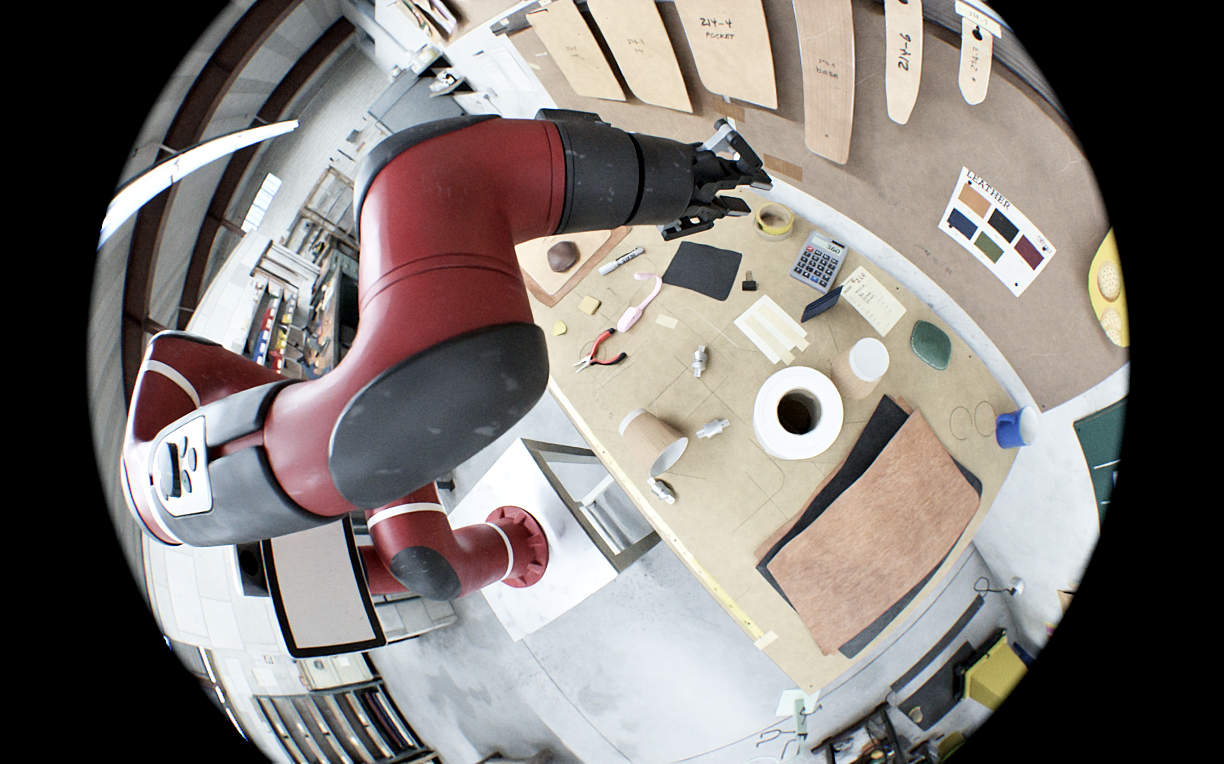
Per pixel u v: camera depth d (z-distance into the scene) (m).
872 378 0.407
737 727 0.773
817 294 0.587
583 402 0.745
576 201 0.175
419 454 0.098
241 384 0.196
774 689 0.819
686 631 1.130
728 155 0.702
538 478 0.688
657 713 0.969
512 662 1.369
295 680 0.872
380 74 2.863
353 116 3.093
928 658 0.463
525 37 0.723
